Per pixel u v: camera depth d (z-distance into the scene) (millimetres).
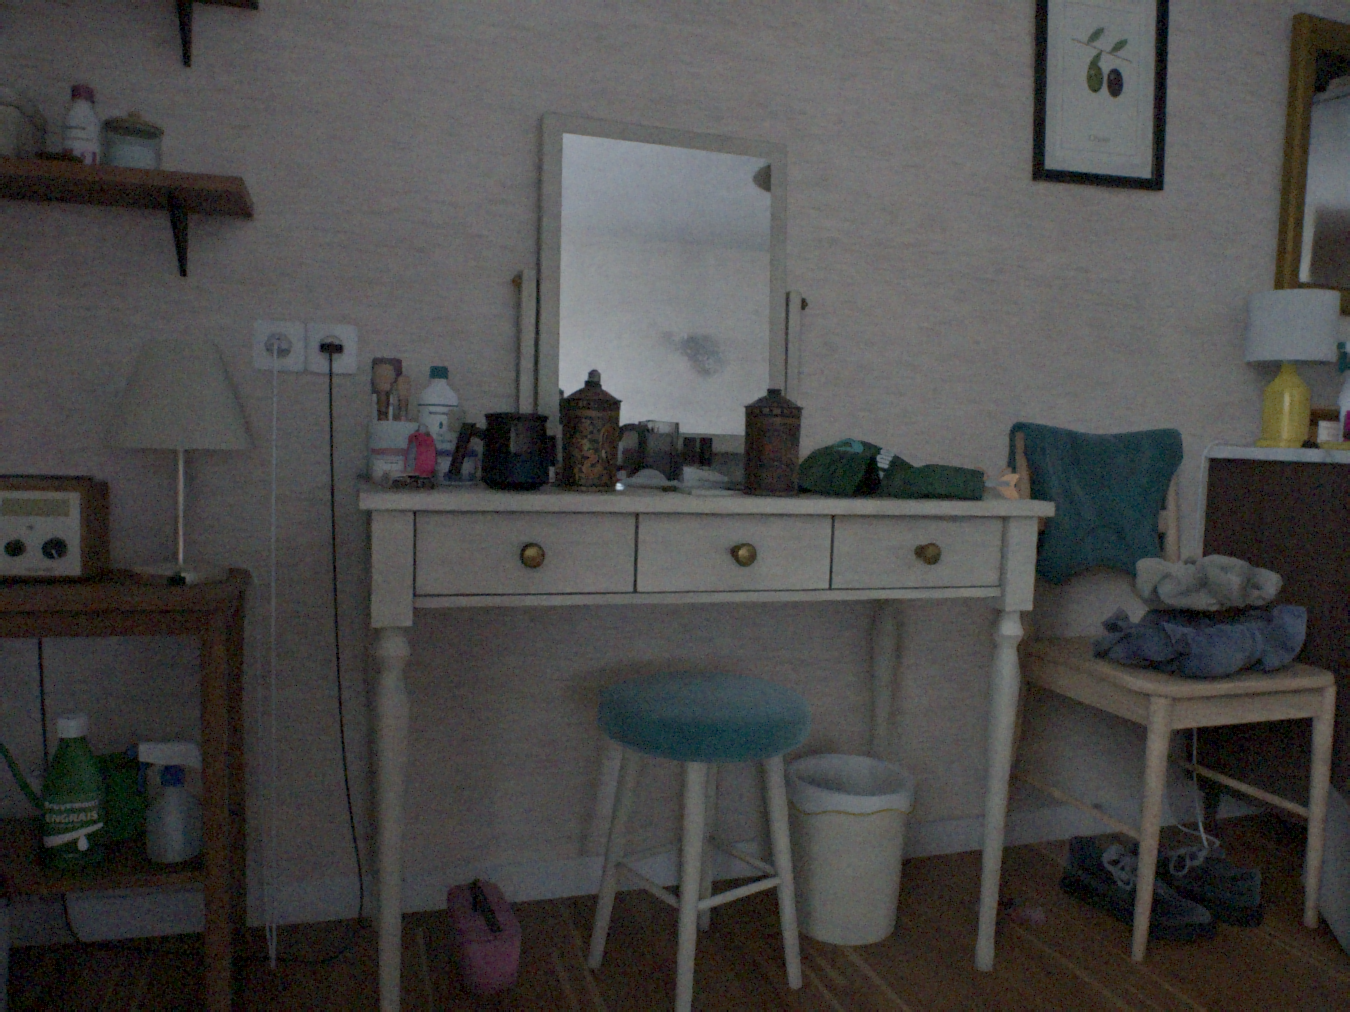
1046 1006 1472
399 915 1282
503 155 1660
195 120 1513
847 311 1875
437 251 1640
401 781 1264
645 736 1369
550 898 1780
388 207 1611
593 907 1752
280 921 1640
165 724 1570
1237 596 1662
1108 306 2057
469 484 1417
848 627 1929
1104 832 2155
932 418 1949
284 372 1583
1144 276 2079
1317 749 1711
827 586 1428
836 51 1827
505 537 1282
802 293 1844
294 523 1606
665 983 1512
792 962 1503
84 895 1552
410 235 1625
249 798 1618
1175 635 1630
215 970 1345
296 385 1591
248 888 1621
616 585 1332
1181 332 2121
